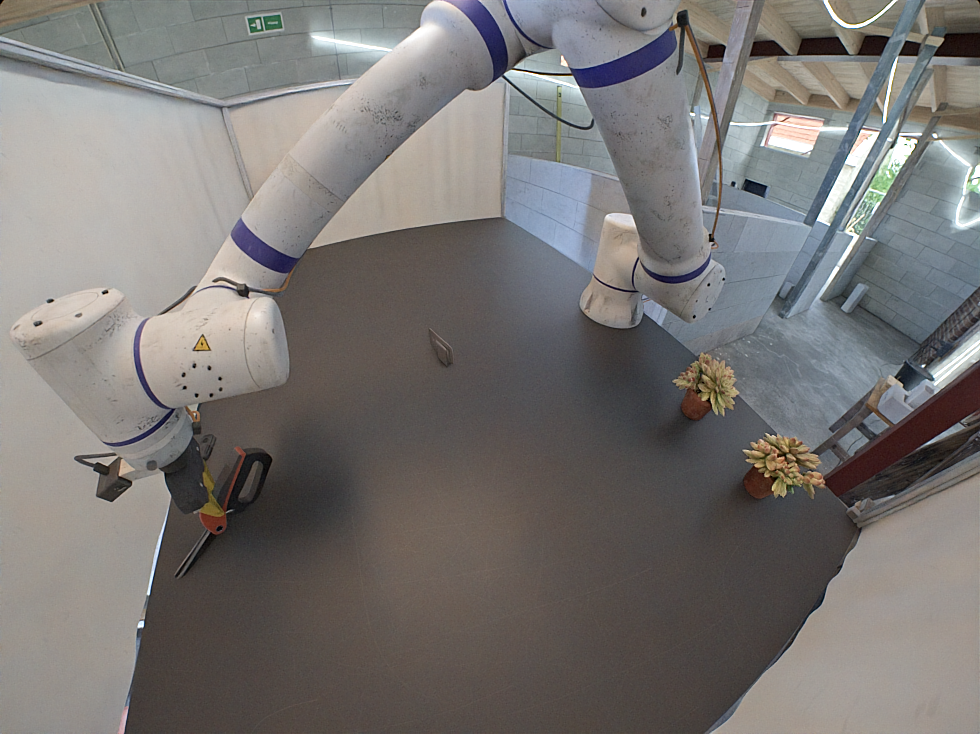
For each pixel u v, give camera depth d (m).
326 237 1.308
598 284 0.779
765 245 1.307
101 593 0.208
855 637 0.178
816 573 0.310
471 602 0.341
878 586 0.210
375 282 0.985
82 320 0.135
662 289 0.578
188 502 0.262
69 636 0.153
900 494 0.286
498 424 0.562
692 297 0.542
